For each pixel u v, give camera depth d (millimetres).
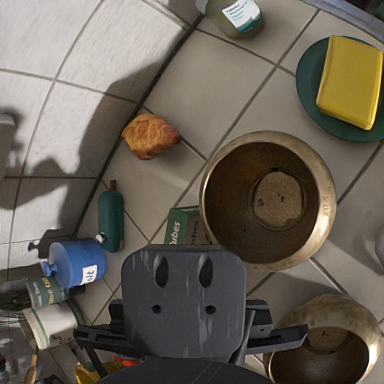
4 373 708
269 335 154
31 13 161
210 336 86
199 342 86
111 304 156
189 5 288
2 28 148
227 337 86
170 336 86
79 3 192
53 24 192
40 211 383
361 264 221
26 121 260
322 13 221
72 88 279
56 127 303
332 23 217
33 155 303
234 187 268
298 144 183
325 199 170
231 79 300
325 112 217
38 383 1471
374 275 211
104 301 457
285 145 183
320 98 205
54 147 323
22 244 395
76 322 488
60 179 373
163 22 289
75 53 243
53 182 366
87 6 202
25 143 280
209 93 319
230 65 300
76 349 569
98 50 263
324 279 245
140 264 90
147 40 299
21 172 305
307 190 236
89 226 467
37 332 394
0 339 532
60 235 465
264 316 151
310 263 255
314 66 230
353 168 227
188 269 89
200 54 323
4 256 372
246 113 292
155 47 317
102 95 322
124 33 267
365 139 204
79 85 284
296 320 185
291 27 249
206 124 323
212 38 312
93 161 402
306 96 237
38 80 234
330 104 200
